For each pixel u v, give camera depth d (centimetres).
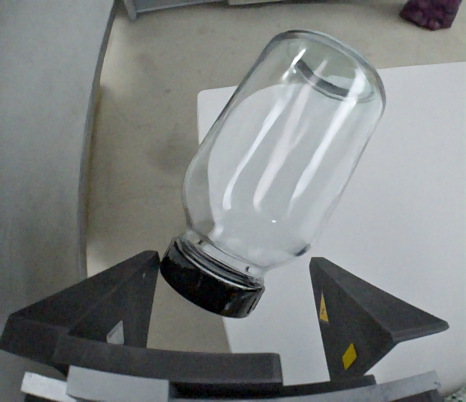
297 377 18.2
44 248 49.7
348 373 9.4
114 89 107.1
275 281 21.8
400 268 23.8
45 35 60.9
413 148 29.9
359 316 9.2
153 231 85.1
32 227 47.5
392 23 152.0
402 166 28.7
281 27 137.6
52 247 52.9
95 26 92.9
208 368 5.1
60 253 55.4
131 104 105.4
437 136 31.1
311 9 147.3
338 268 13.9
